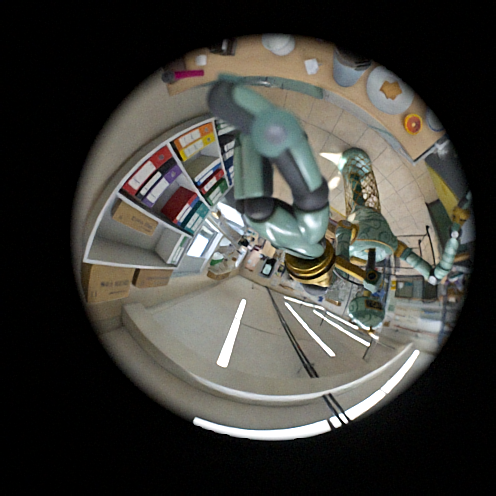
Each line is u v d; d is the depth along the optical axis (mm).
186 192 615
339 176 1031
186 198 601
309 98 380
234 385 248
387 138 296
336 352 1130
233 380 294
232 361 611
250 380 342
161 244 592
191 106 239
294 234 51
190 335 669
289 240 54
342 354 1035
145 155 154
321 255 88
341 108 350
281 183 1636
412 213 628
